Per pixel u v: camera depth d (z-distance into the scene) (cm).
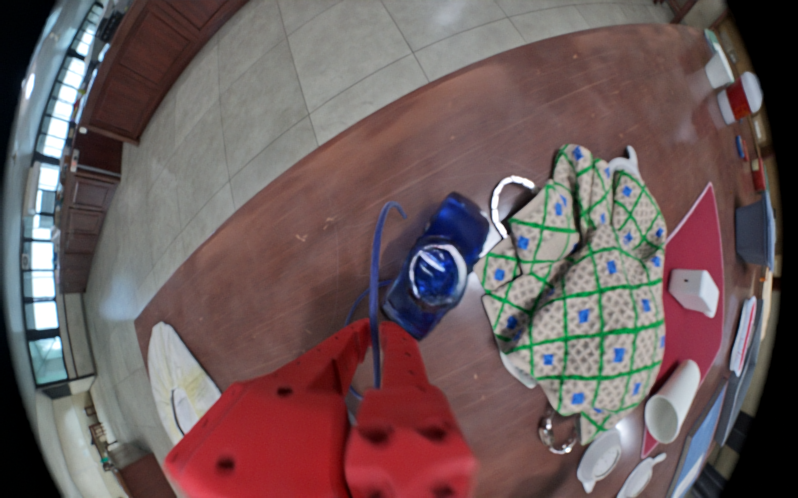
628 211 17.0
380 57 110.2
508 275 22.8
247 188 121.8
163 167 142.6
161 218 140.4
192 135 135.1
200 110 134.7
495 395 23.1
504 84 23.7
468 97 24.4
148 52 98.9
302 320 27.1
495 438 22.8
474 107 24.3
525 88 23.2
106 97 88.0
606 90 20.9
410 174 25.4
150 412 151.0
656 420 15.9
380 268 25.7
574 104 22.0
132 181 158.3
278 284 27.8
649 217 15.7
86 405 252.5
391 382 6.8
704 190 15.7
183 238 132.9
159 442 150.2
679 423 10.1
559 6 92.0
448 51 104.1
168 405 31.5
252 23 129.5
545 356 17.6
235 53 130.6
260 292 28.3
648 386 11.3
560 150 21.3
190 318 31.2
